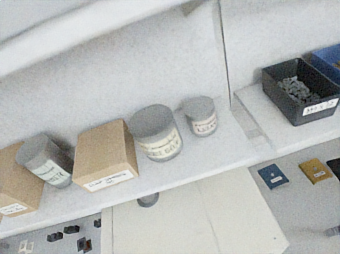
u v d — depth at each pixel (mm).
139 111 473
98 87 494
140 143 441
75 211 461
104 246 488
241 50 488
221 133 488
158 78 506
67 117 541
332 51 488
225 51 485
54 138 586
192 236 447
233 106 619
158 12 397
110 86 498
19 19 170
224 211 462
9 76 432
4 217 512
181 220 477
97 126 582
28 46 161
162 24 415
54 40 162
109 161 438
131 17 161
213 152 459
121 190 464
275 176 816
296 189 775
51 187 534
